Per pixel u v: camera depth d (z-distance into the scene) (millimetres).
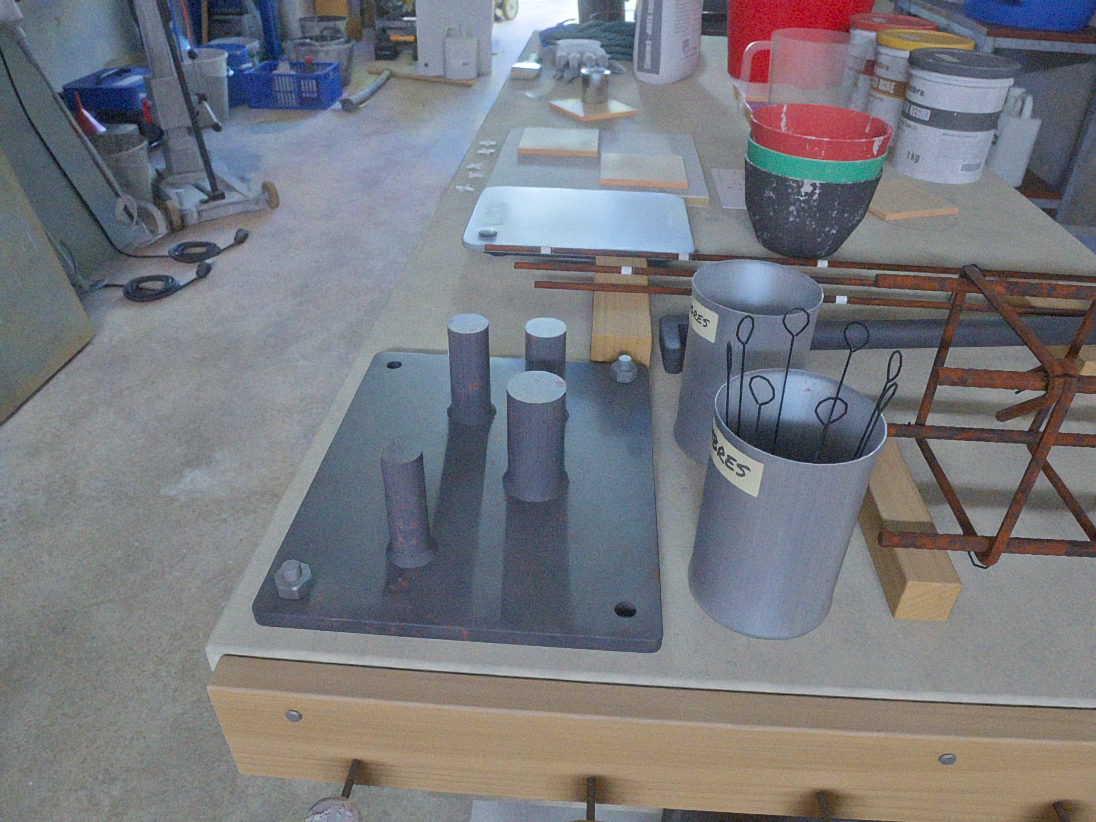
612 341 579
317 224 2665
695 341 468
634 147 1023
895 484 442
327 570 403
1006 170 2524
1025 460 509
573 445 495
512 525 434
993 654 379
